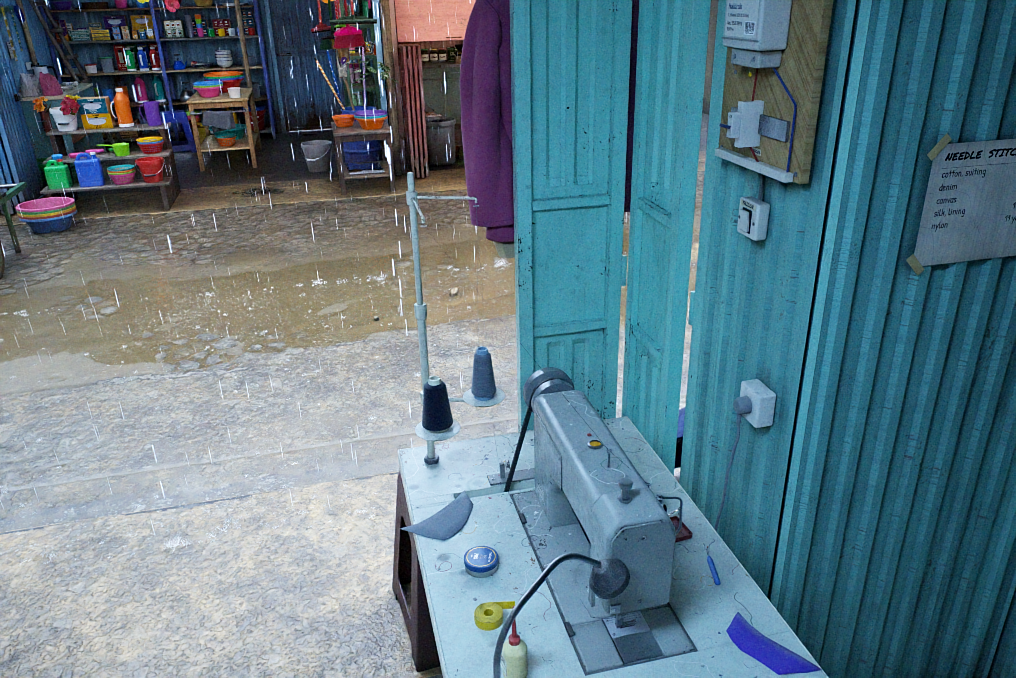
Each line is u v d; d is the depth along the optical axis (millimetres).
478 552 1411
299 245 5852
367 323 4479
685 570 1391
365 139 7041
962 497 1635
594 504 1192
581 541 1467
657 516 1136
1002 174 1327
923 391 1494
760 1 1305
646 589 1178
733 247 1657
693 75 1654
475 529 1509
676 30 1736
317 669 2166
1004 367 1513
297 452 3215
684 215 1781
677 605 1313
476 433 3326
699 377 1884
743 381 1602
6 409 3601
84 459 3200
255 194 7281
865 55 1193
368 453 3195
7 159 6692
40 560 2610
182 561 2591
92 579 2520
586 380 2280
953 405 1526
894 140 1264
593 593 1203
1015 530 1719
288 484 3016
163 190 6746
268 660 2199
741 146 1456
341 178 7117
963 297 1431
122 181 6666
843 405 1465
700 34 1623
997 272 1414
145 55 9420
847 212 1296
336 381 3792
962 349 1480
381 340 4233
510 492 1617
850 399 1464
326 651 2224
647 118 1928
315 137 10063
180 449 3261
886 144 1264
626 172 2136
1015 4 1208
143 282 5182
